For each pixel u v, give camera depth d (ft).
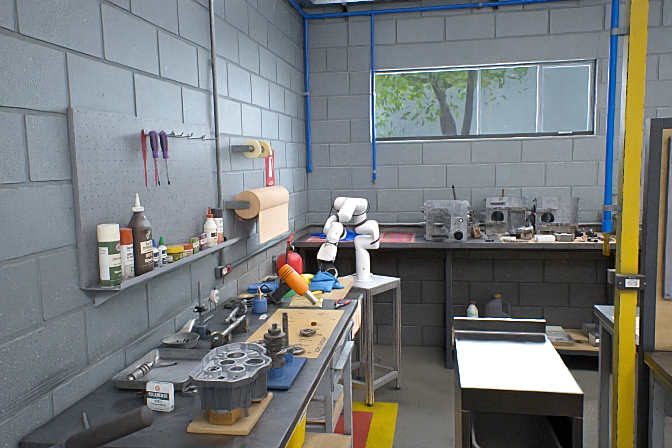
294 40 15.162
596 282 15.529
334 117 16.218
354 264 16.578
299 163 15.666
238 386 4.899
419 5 15.517
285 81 14.223
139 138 7.063
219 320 8.743
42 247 5.438
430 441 10.953
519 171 15.540
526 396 5.803
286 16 14.356
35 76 5.364
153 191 7.402
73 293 5.893
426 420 11.821
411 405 12.542
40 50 5.437
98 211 6.206
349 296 11.951
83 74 6.080
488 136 15.750
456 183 15.847
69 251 5.829
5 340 5.005
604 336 8.992
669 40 14.617
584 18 14.879
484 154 15.642
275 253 13.273
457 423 6.955
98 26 6.358
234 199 10.127
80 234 5.917
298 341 7.625
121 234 6.213
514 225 15.310
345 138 16.229
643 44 6.722
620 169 7.002
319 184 16.497
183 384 6.091
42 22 5.469
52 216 5.577
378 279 13.100
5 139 4.991
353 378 14.137
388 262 16.404
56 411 5.652
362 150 16.186
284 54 14.141
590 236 14.333
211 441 4.974
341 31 15.931
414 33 15.613
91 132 6.090
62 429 5.291
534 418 7.086
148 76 7.453
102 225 5.934
